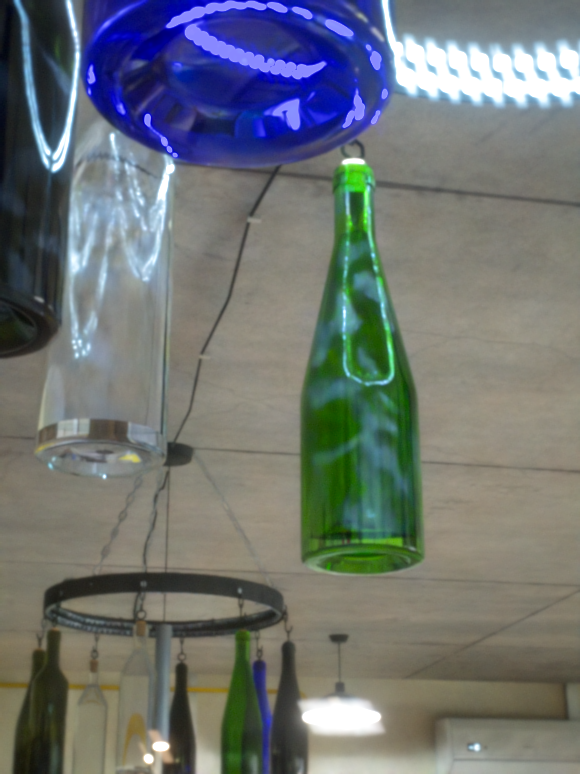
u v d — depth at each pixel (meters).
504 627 5.090
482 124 1.655
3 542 3.749
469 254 2.005
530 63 0.992
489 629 5.131
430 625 5.043
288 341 2.332
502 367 2.456
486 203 1.852
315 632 5.183
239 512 3.444
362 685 6.415
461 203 1.851
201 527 3.593
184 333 2.296
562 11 1.438
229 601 4.581
